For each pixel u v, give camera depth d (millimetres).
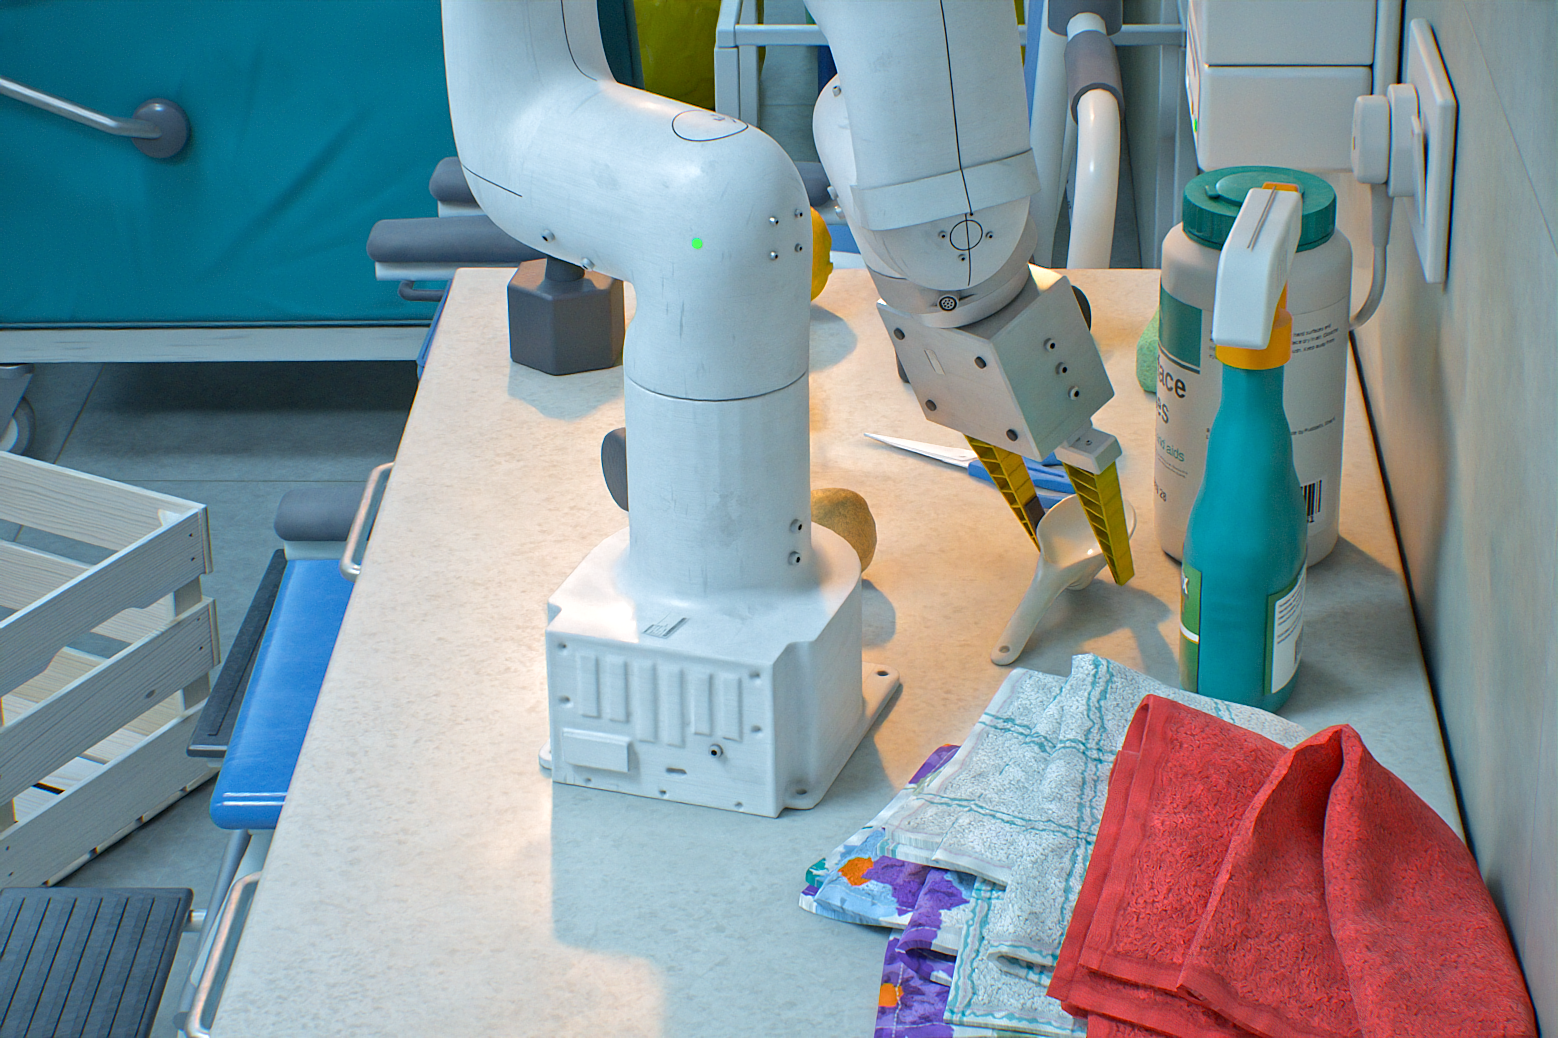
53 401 4277
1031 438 1731
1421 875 1491
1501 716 1537
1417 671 1743
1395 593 1814
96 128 3862
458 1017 1495
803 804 1635
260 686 2600
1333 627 1784
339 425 4206
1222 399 1670
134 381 4324
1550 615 1411
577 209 1604
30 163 3939
